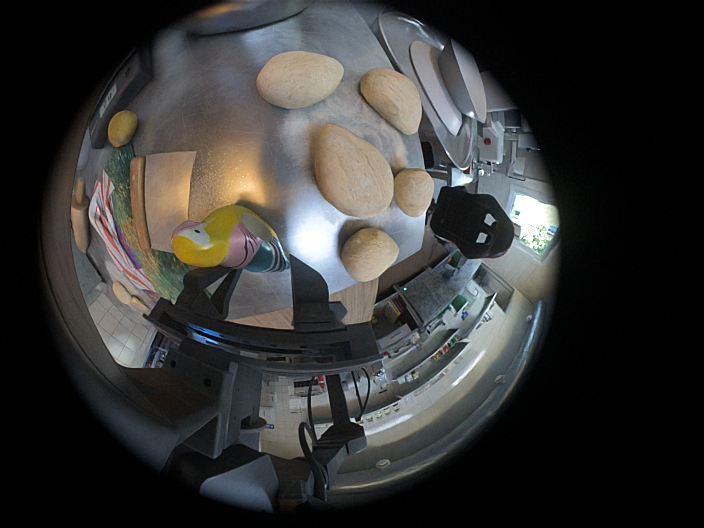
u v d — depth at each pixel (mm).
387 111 64
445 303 940
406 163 117
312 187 135
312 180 131
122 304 234
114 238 87
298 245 171
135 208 78
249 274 186
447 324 992
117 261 106
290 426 733
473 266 907
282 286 205
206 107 60
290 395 1266
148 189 83
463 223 416
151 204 96
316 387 1018
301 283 75
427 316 1013
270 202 139
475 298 813
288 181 129
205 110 62
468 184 827
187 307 59
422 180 92
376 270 148
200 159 97
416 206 112
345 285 222
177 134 67
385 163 83
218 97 56
